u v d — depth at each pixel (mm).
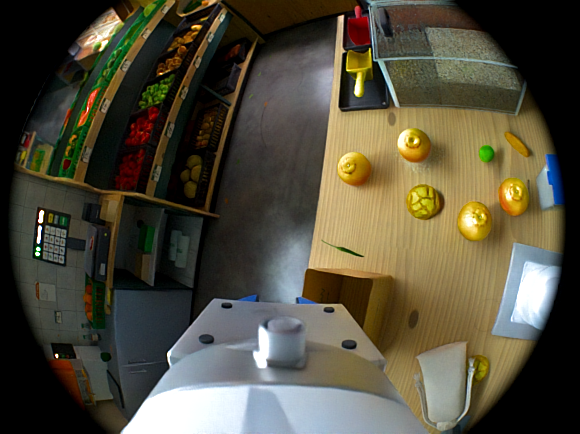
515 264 343
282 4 1663
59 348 1106
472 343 372
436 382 356
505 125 389
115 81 1334
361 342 91
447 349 369
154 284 1710
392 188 540
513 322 316
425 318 447
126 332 1404
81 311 1508
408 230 506
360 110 610
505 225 379
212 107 2038
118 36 1405
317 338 96
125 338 1390
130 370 1380
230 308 128
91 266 1244
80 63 1156
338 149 630
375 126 584
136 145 1484
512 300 331
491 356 334
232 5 1688
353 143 610
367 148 588
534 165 339
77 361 1186
